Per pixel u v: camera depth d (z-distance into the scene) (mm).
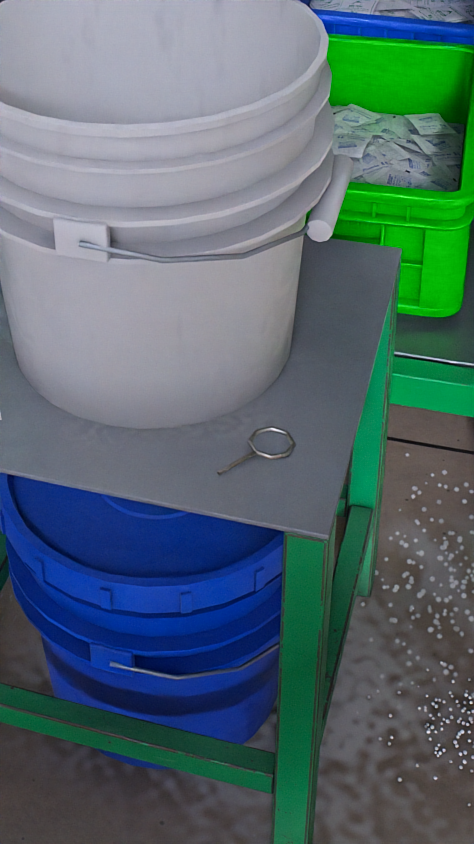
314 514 844
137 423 926
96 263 853
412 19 1656
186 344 886
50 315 904
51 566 1005
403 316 1387
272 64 974
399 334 1361
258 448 903
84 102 1041
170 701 1066
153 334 879
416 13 1825
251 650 1034
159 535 1029
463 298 1405
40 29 999
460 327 1362
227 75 1012
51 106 1028
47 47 1008
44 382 954
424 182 1474
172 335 879
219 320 883
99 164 804
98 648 1019
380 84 1632
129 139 794
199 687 1059
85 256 830
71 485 888
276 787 974
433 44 1589
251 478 878
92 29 1019
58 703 1050
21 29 987
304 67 927
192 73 1028
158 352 888
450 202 1287
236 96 1014
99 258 827
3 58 978
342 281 1064
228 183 824
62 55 1018
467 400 1290
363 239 1350
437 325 1369
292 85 819
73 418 945
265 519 844
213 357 899
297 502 855
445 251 1319
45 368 942
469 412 1296
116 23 1020
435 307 1354
